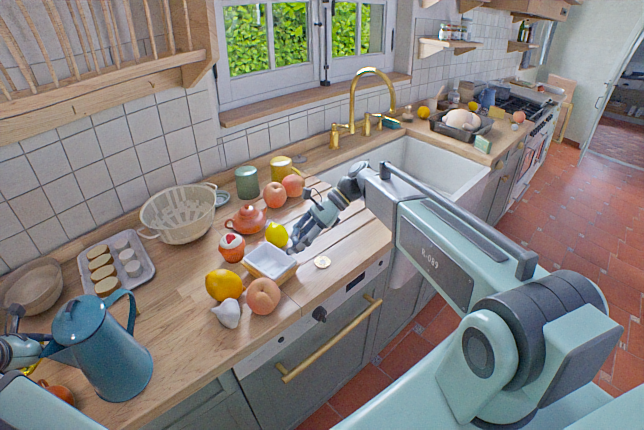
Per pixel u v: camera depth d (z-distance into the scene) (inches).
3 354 14.46
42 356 16.19
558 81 141.28
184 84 35.03
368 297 39.80
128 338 21.46
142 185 38.31
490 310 11.59
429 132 62.57
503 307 10.79
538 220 97.69
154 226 36.31
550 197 109.50
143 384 22.03
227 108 46.60
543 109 90.72
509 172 75.89
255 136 47.51
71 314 17.50
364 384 57.93
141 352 22.73
